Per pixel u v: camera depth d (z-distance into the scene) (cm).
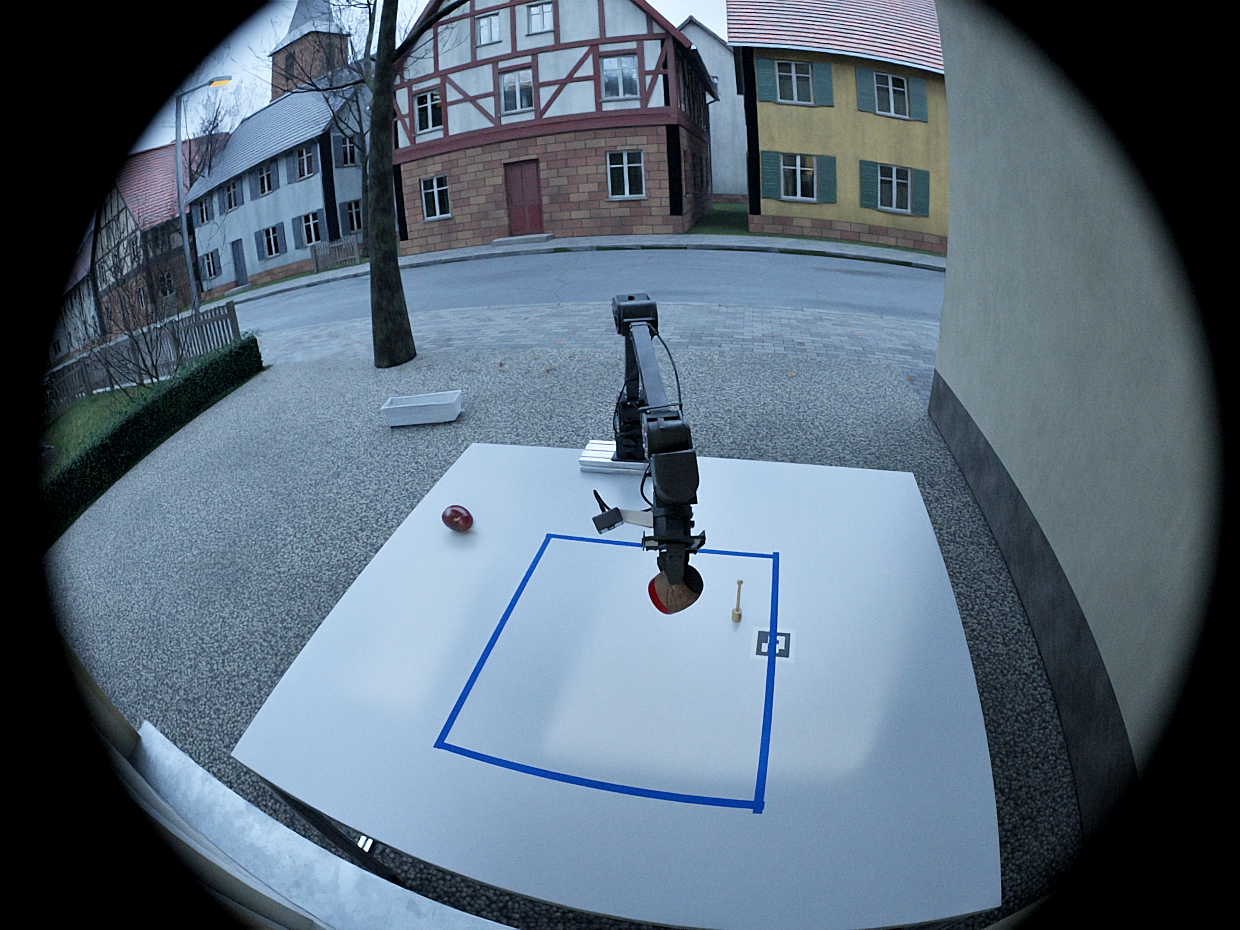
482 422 384.6
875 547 124.6
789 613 109.2
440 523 142.9
